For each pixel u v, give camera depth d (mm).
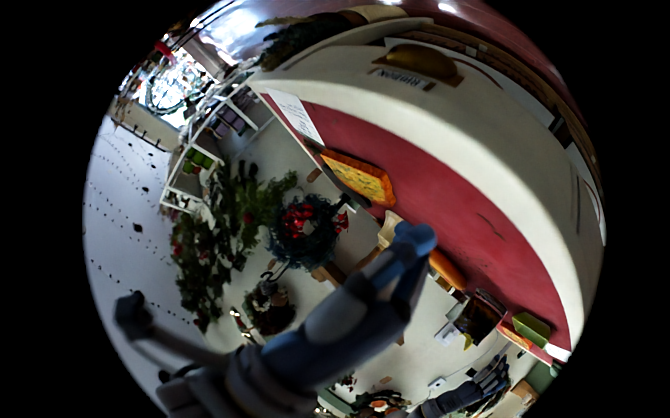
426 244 80
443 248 240
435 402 124
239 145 1065
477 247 137
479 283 208
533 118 56
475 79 84
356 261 604
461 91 87
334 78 100
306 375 53
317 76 109
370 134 131
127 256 463
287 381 51
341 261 620
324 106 136
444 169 96
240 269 707
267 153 903
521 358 218
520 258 77
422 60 90
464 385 115
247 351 62
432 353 428
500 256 105
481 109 78
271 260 656
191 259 718
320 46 179
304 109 171
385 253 84
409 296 75
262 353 63
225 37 634
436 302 483
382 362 475
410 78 102
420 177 132
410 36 183
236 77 885
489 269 143
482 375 107
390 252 82
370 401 363
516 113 65
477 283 217
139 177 965
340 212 666
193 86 1511
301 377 52
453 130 65
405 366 443
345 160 208
